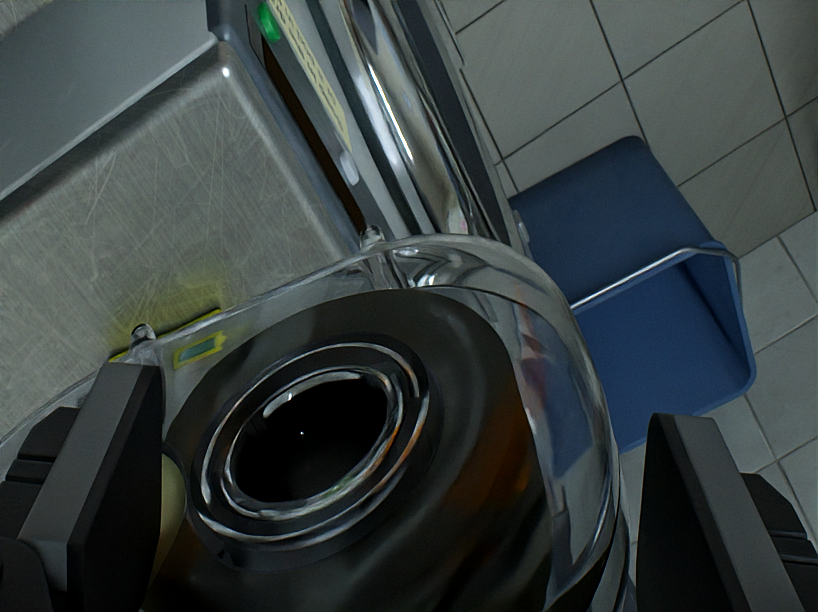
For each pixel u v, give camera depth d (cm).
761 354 177.5
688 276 179.5
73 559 11.0
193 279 55.9
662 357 174.5
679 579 12.4
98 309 56.1
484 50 168.0
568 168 177.8
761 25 171.2
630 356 176.9
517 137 175.2
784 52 173.7
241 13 56.2
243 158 53.2
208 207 54.2
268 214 54.8
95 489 11.8
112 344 57.2
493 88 171.0
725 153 180.8
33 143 56.6
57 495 11.7
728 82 175.0
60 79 59.3
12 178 55.6
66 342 56.8
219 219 54.6
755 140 180.2
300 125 57.9
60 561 11.0
